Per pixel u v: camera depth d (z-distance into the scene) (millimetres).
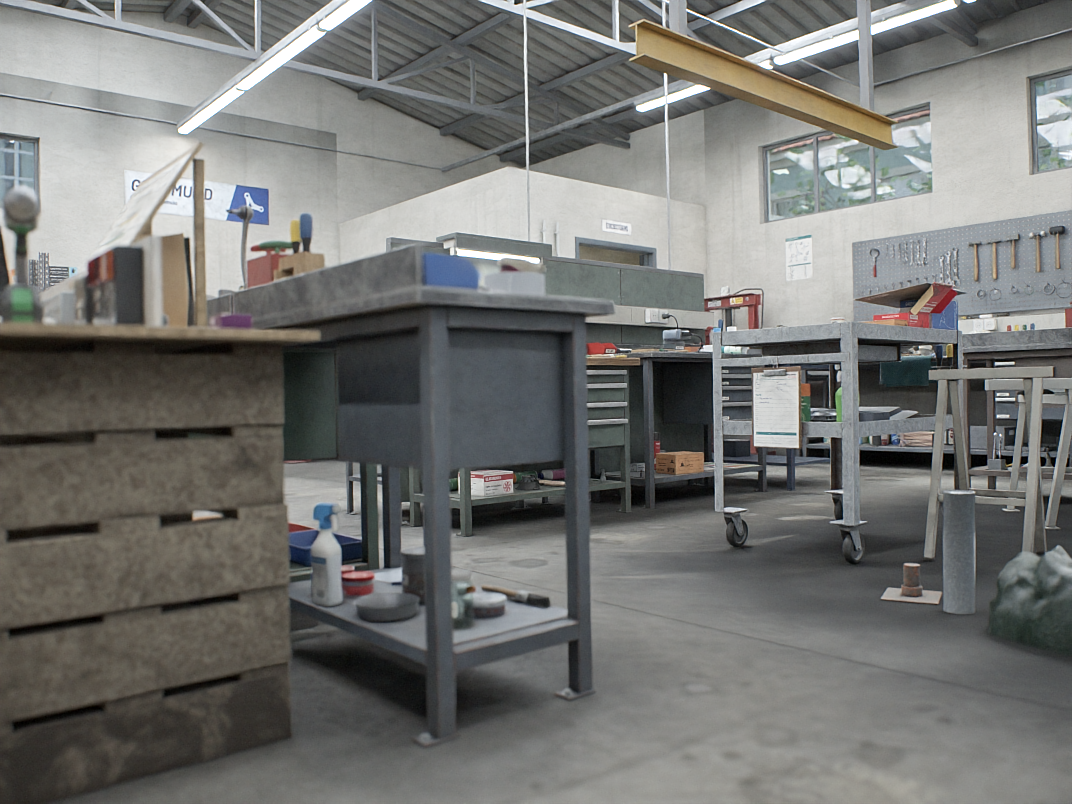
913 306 3515
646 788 1460
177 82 8704
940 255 7376
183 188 8747
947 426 3735
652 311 5570
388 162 10325
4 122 7685
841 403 3281
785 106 3878
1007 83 6904
